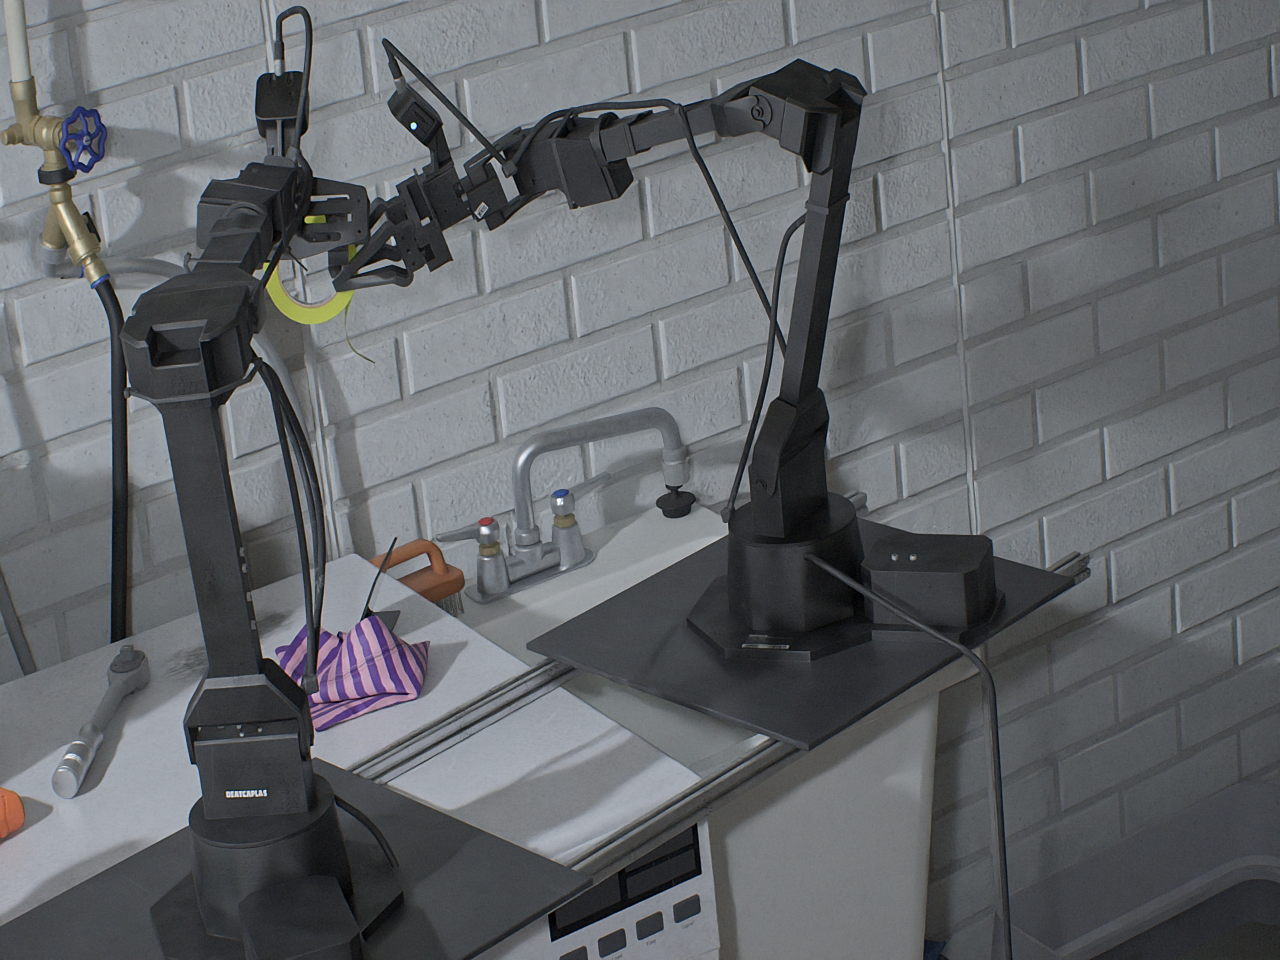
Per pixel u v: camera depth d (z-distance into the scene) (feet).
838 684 8.974
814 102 8.772
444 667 9.676
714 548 10.010
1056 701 13.438
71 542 10.697
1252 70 13.354
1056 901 13.432
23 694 9.902
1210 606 13.846
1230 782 14.148
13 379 10.471
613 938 8.684
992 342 12.830
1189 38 13.112
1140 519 13.497
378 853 8.317
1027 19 12.598
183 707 9.653
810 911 10.383
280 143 8.883
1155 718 13.792
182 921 8.102
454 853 8.332
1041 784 13.479
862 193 12.303
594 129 9.290
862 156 12.267
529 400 11.628
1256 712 14.156
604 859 8.272
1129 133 13.026
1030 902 13.338
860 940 10.557
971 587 9.116
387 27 10.986
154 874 8.437
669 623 9.521
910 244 12.488
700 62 11.754
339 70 10.915
